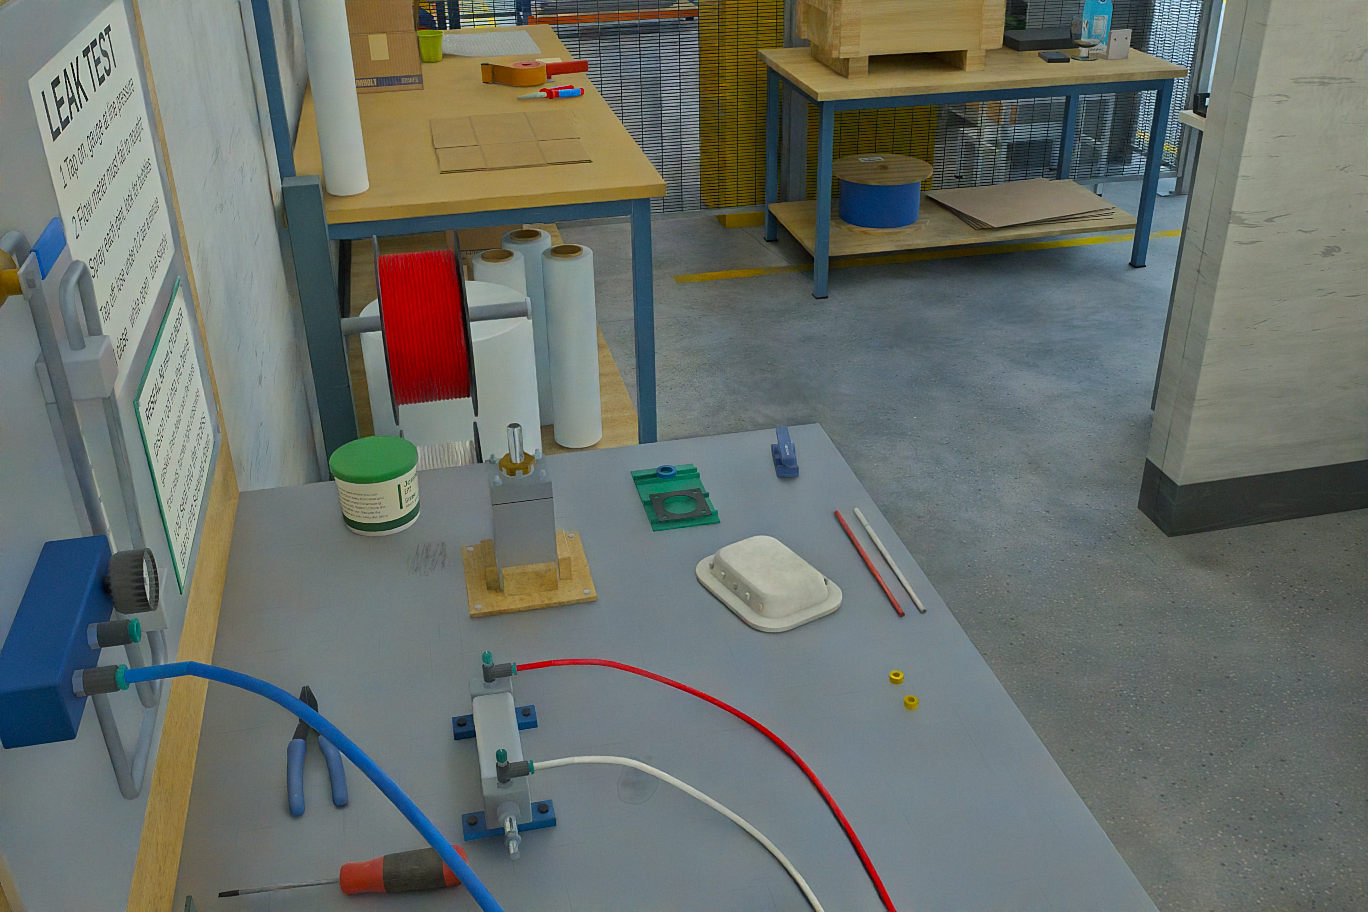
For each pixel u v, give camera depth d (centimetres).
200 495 131.6
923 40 432.6
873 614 137.9
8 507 74.2
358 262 437.4
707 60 486.0
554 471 166.8
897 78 433.1
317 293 179.6
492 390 246.2
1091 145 554.6
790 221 481.8
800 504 158.5
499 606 139.2
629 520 155.8
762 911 102.4
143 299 116.7
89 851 81.4
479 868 106.9
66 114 97.2
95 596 76.5
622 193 272.4
